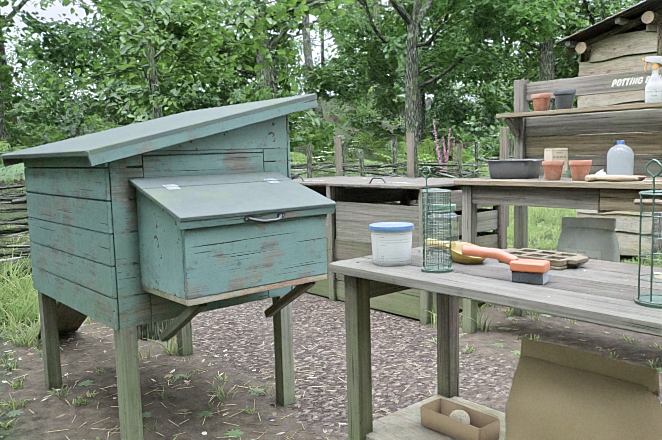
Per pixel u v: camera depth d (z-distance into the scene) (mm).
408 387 2723
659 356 3028
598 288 1265
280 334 2530
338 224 4257
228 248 1955
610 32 5419
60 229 2420
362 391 1643
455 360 1892
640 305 1121
